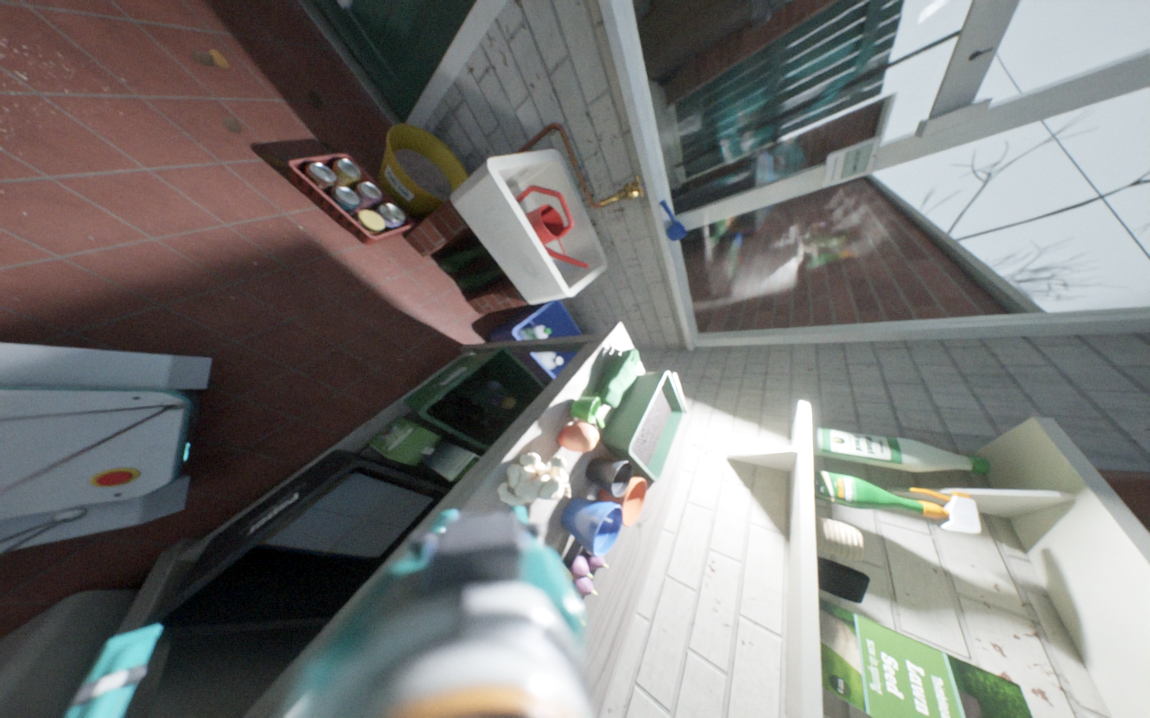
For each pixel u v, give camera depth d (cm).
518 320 128.0
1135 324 63.1
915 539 50.3
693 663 48.1
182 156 62.5
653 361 133.8
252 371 73.7
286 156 75.4
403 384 104.3
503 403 116.4
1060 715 33.3
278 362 77.4
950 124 46.5
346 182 80.7
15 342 50.4
